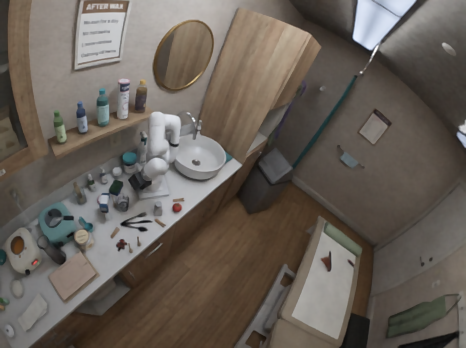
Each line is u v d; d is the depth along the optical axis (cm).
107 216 86.4
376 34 81.0
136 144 120.4
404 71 120.2
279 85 116.0
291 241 236.8
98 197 92.7
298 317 104.8
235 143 157.6
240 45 114.7
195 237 196.4
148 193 109.4
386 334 120.2
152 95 104.3
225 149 166.2
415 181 200.2
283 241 232.6
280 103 135.3
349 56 187.3
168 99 119.1
